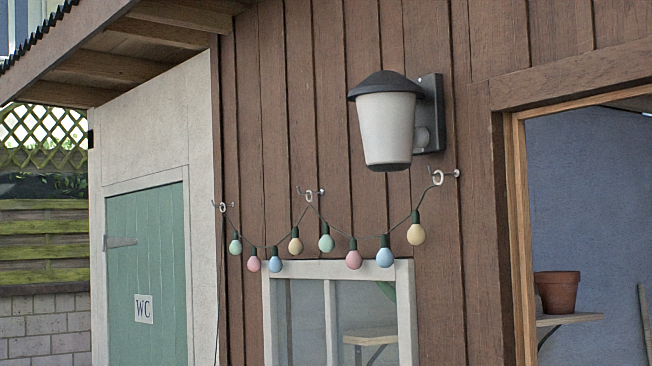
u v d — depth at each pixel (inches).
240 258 97.02
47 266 215.32
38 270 213.78
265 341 90.96
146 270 123.97
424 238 66.09
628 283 132.53
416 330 69.59
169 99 115.89
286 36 88.48
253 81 95.03
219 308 101.21
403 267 70.11
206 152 105.21
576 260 127.38
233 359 99.15
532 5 58.66
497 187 61.35
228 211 100.43
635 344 132.21
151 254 122.16
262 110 93.15
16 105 214.12
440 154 67.08
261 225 93.27
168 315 116.43
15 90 134.83
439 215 67.17
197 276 107.49
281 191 89.39
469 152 64.20
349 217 77.65
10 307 206.36
